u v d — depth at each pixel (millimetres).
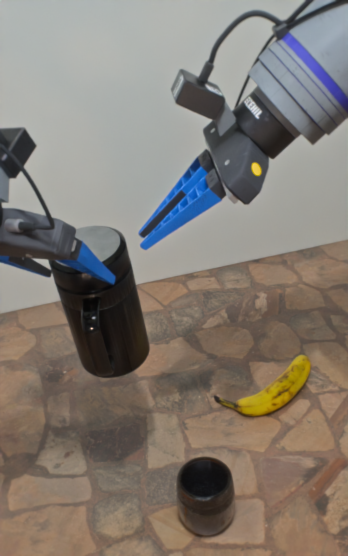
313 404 1031
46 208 472
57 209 1212
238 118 583
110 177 1208
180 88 557
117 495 905
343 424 991
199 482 871
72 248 525
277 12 1130
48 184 1180
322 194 1373
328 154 1322
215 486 872
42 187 1180
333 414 1010
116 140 1172
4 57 1039
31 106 1094
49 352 1185
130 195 1241
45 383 1114
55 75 1078
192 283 1351
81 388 1097
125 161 1200
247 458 946
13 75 1058
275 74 547
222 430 996
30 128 1114
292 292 1300
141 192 1245
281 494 889
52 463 961
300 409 1023
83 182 1198
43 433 1014
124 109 1145
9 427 1030
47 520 877
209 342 1181
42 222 508
